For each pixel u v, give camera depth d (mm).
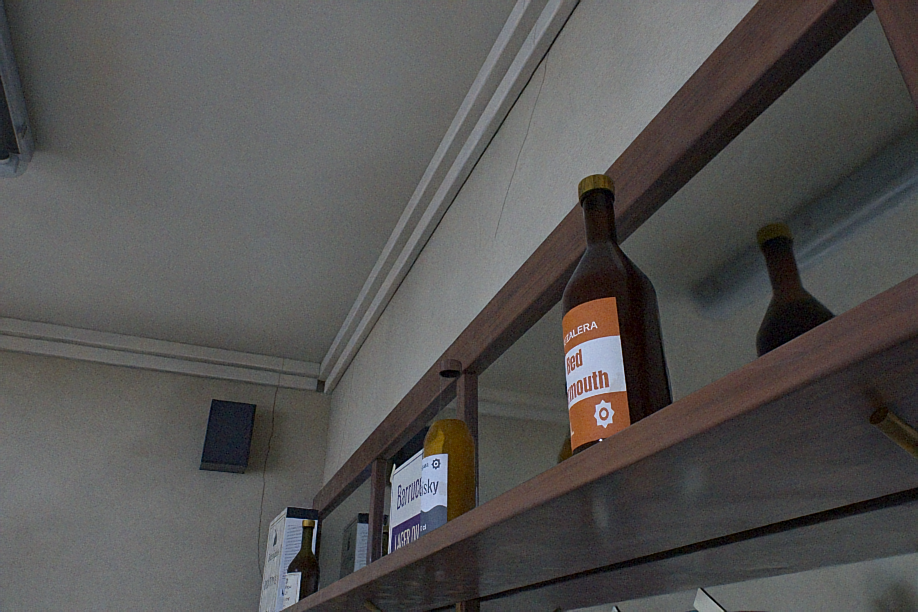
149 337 2457
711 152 721
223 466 2341
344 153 1598
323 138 1554
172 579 2209
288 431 2551
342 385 2490
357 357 2324
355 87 1420
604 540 607
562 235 968
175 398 2456
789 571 539
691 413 350
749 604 570
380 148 1583
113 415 2358
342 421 2374
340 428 2385
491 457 1114
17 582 2060
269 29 1293
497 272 1259
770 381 304
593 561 714
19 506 2145
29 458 2211
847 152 557
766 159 643
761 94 663
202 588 2228
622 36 969
